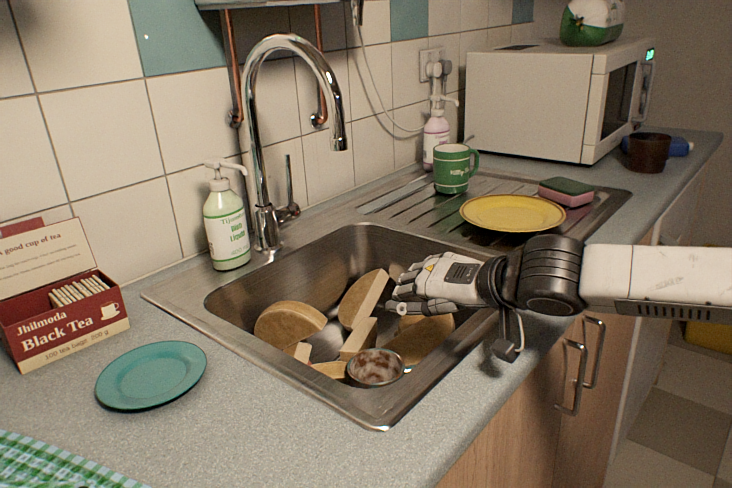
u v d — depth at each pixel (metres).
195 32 0.835
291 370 0.621
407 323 0.907
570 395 0.915
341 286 1.034
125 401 0.575
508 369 0.607
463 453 0.590
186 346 0.661
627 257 0.514
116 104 0.768
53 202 0.733
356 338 0.843
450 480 0.580
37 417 0.573
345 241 1.020
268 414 0.560
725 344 1.994
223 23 0.869
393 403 0.562
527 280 0.551
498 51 1.328
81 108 0.733
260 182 0.879
